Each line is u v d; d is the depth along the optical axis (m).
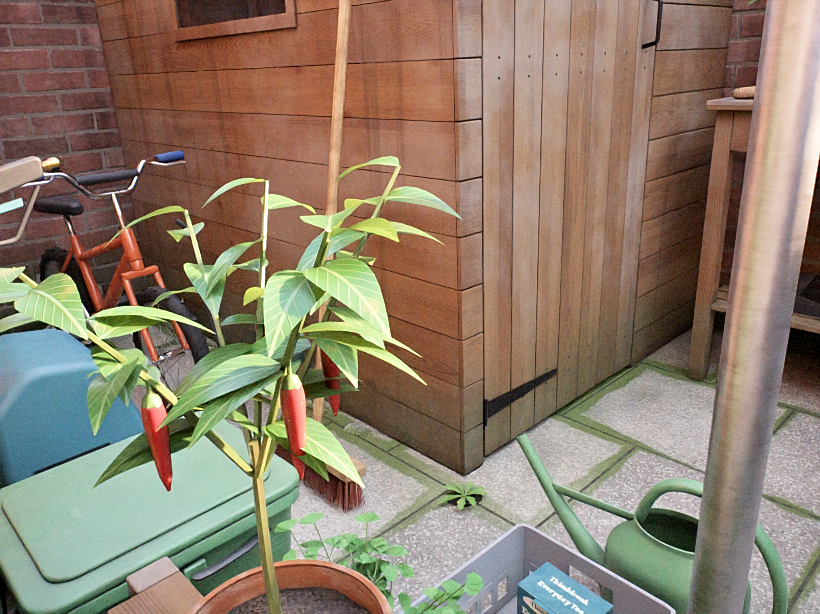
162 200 2.430
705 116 2.057
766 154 0.375
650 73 1.765
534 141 1.476
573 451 1.663
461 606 1.097
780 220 0.382
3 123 2.305
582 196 1.665
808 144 0.366
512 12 1.331
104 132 2.544
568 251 1.676
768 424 0.429
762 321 0.404
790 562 1.275
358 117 1.506
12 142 2.337
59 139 2.440
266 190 0.421
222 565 0.843
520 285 1.561
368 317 0.226
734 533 0.457
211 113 1.993
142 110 2.346
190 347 1.699
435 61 1.294
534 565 1.183
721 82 2.083
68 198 2.086
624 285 1.929
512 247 1.508
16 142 2.346
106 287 2.678
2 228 2.376
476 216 1.391
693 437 1.702
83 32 2.417
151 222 2.562
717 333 2.321
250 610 0.477
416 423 1.658
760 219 0.387
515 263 1.528
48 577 0.751
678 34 1.822
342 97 1.374
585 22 1.511
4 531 0.840
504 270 1.504
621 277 1.905
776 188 0.377
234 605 0.479
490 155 1.381
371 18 1.391
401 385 1.661
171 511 0.855
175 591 0.649
